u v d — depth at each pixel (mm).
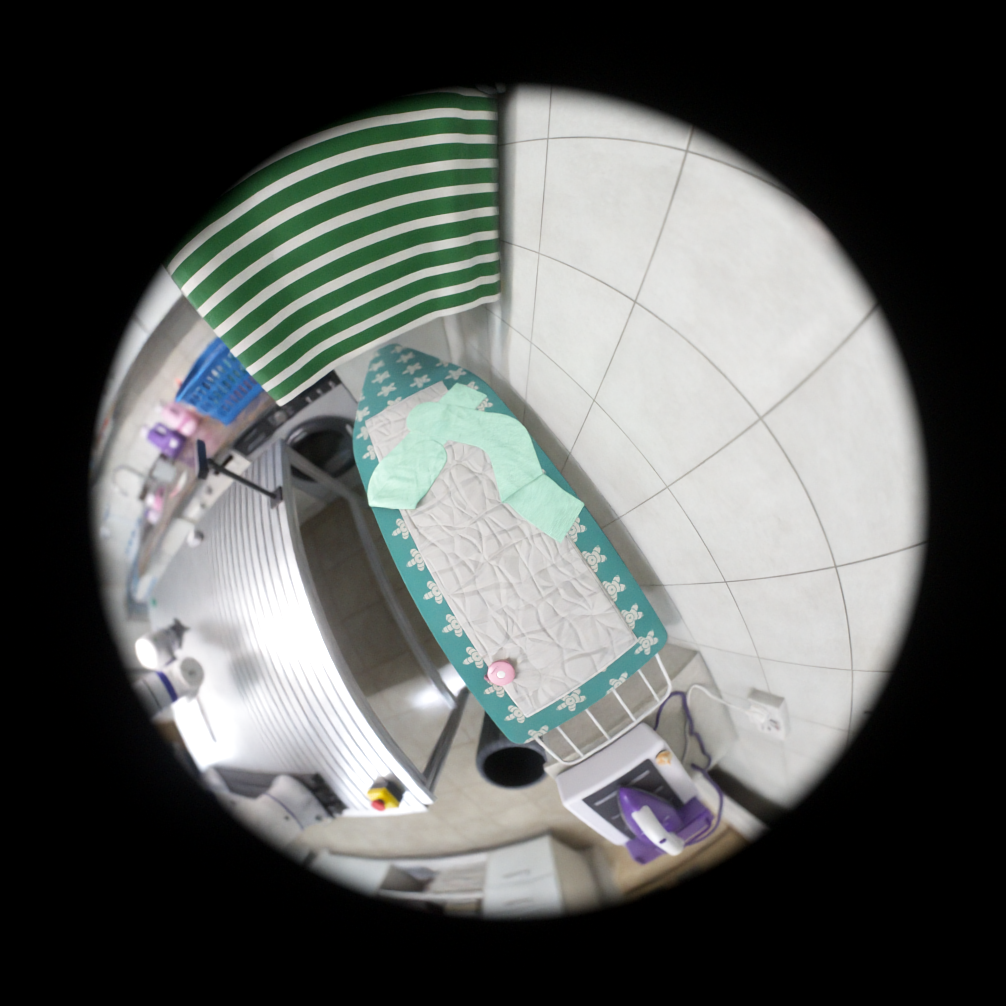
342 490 1067
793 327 77
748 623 258
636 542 512
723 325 139
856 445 63
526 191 170
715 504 266
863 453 57
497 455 492
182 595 408
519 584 413
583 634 383
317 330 249
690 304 154
